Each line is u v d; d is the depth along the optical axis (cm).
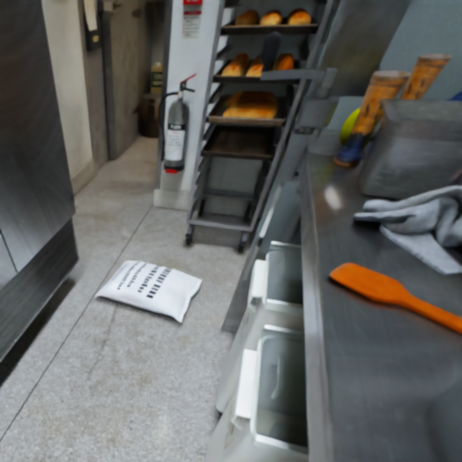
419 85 58.6
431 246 38.3
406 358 27.6
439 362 27.2
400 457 21.9
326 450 23.5
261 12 158.5
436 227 39.8
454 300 32.4
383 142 43.8
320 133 64.5
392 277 35.3
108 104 294.1
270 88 180.1
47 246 144.3
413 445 22.4
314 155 61.6
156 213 250.3
